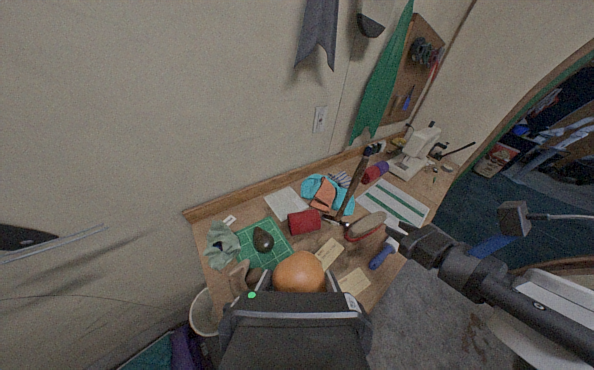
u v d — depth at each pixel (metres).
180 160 0.385
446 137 1.188
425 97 1.200
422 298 1.066
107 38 0.190
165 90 0.279
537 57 0.683
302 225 0.495
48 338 0.412
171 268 0.596
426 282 1.161
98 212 0.312
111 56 0.202
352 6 0.397
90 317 0.457
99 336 0.539
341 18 0.404
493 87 0.846
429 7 0.581
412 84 0.895
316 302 0.107
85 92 0.205
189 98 0.317
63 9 0.166
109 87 0.220
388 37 0.561
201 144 0.398
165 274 0.592
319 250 0.503
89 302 0.422
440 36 0.791
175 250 0.555
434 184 0.888
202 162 0.430
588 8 0.593
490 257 0.202
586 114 3.359
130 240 0.409
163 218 0.447
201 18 0.243
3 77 0.171
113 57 0.204
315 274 0.163
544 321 0.128
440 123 1.185
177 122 0.330
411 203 0.725
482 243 0.203
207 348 0.742
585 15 0.598
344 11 0.394
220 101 0.363
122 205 0.344
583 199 2.610
